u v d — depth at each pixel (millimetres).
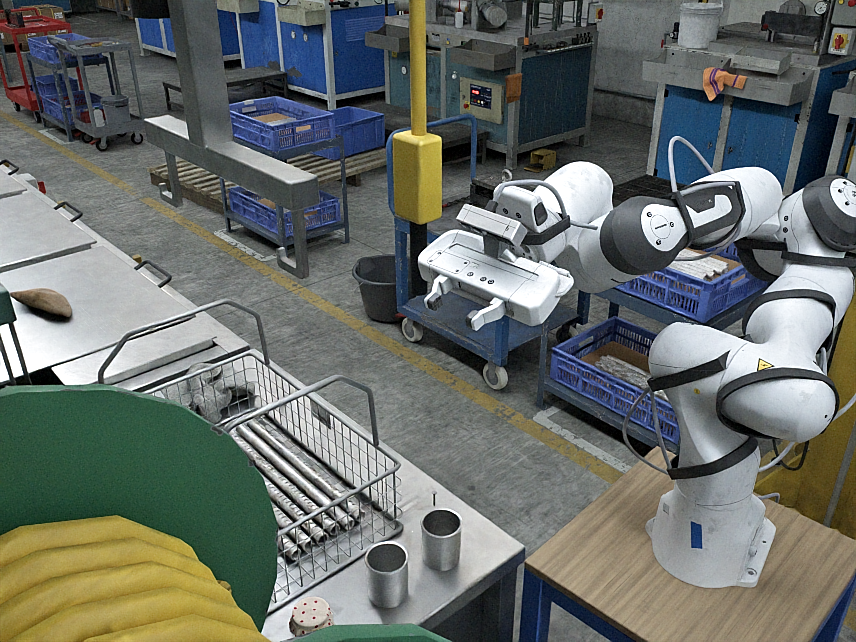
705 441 1115
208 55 970
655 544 1261
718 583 1194
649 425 2816
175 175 1164
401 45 6093
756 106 4401
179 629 291
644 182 4874
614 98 7115
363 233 4820
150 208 5234
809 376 1008
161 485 385
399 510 1357
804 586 1198
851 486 2447
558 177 1076
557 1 5626
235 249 4619
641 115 6961
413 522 1331
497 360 3168
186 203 5313
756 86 4134
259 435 1519
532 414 3140
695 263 2684
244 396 1668
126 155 6301
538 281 973
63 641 274
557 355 3042
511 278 987
